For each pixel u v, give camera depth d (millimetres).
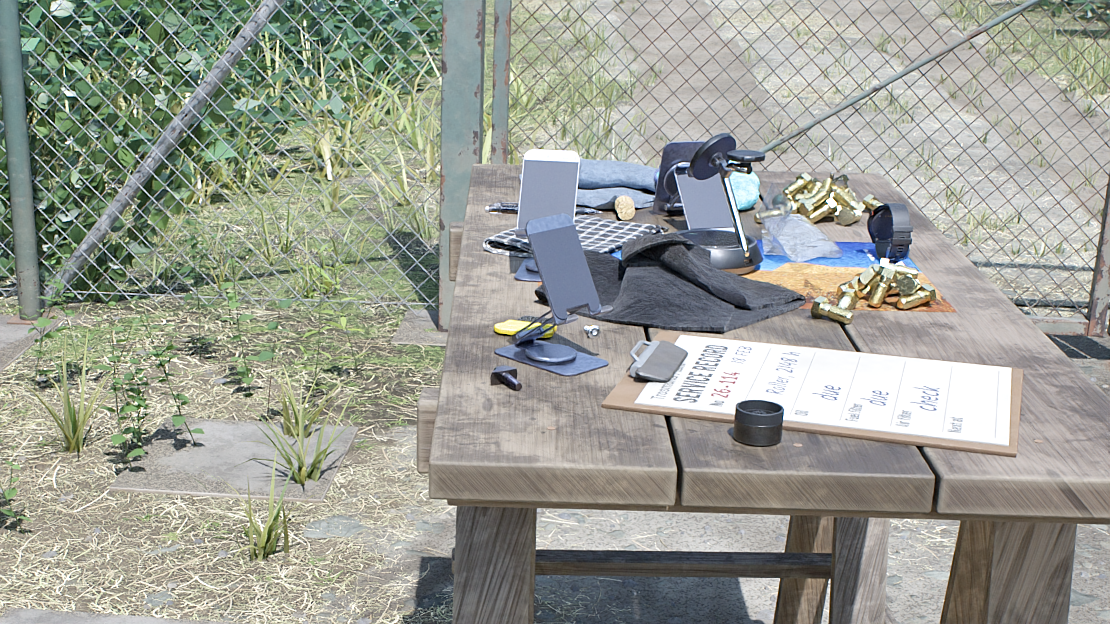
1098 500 1257
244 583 2984
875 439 1326
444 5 4140
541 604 2914
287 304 3588
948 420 1359
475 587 1508
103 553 3101
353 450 3618
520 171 2338
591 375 1479
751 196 2099
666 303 1637
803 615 2549
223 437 3664
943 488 1261
